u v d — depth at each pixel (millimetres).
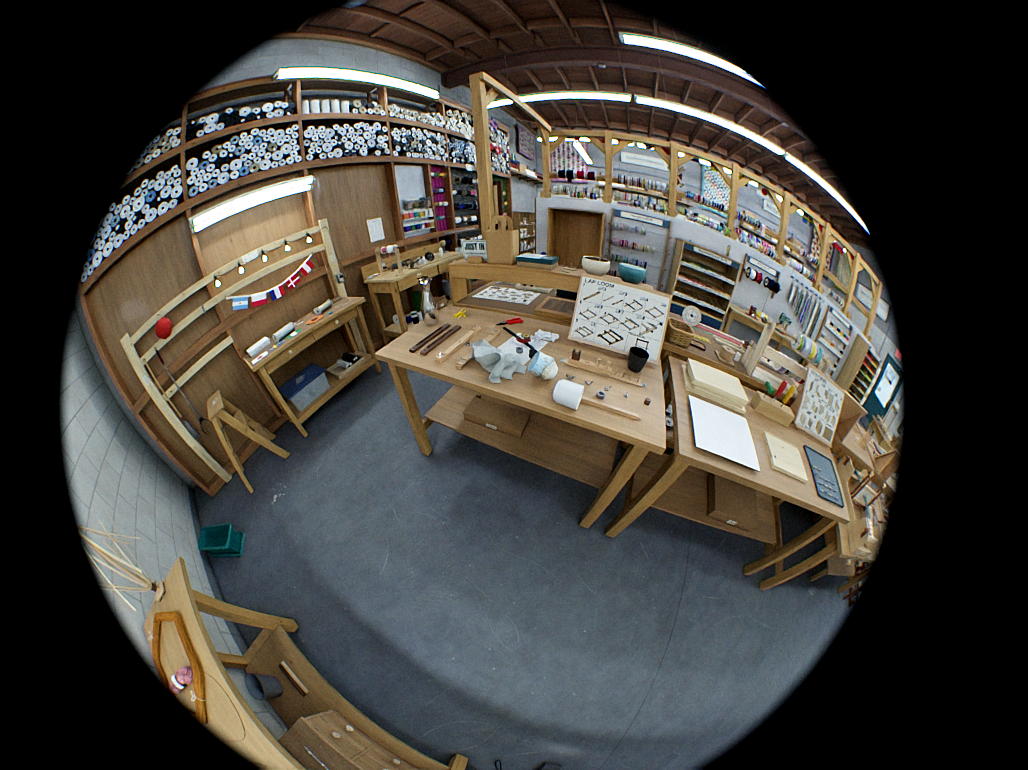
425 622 928
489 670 732
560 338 1121
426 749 349
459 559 1188
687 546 1021
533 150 4913
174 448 1015
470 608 986
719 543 955
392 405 2147
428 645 834
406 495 1496
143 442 756
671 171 1428
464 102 2380
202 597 336
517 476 1557
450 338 1180
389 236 2575
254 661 433
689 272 1934
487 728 474
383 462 1695
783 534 747
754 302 1559
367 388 2367
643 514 1246
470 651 813
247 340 1576
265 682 324
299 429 1834
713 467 545
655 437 657
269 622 617
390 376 2486
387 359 1109
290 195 1312
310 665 548
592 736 344
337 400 2266
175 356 932
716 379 745
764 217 2439
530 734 425
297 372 2190
